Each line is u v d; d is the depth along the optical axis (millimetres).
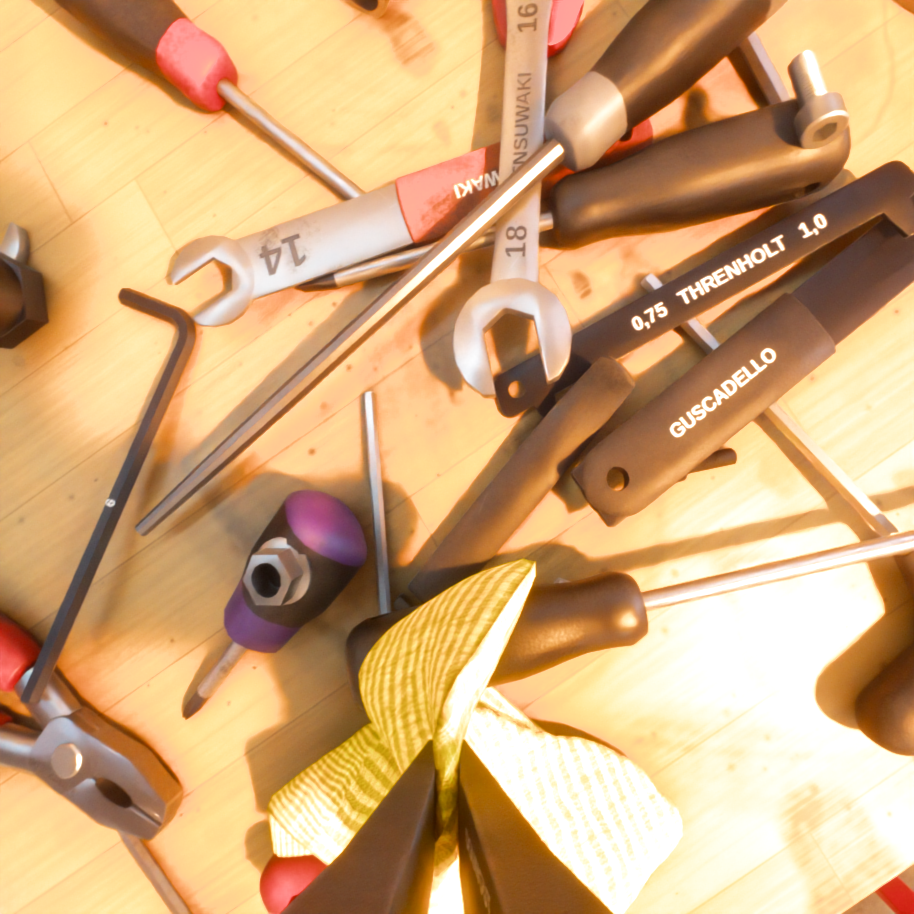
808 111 155
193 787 192
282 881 169
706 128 168
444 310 199
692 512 186
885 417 184
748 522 185
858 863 174
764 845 177
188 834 191
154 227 210
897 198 175
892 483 182
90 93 217
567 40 199
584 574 188
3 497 206
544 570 189
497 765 165
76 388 207
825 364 187
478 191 193
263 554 155
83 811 181
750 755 179
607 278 195
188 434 203
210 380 203
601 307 194
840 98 152
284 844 172
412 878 77
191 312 206
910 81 192
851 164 191
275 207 207
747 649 182
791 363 174
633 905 178
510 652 154
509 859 72
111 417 205
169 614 198
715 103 197
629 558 187
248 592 168
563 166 193
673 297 185
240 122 211
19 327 200
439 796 96
